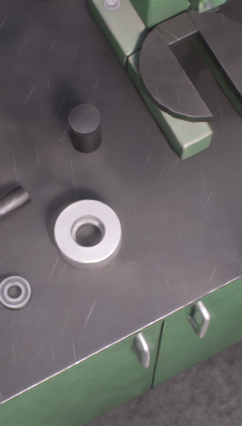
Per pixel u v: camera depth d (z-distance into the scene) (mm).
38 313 1107
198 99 1130
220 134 1182
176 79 1139
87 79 1210
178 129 1136
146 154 1174
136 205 1151
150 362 1576
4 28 1236
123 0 1197
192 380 1977
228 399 1963
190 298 1112
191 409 1957
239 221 1143
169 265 1125
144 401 1963
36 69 1215
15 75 1213
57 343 1095
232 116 1190
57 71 1214
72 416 1676
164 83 1138
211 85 1205
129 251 1132
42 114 1194
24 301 1100
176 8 1160
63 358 1089
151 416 1953
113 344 1095
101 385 1531
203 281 1118
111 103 1198
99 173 1166
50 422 1608
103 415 1954
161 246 1134
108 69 1214
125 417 1953
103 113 1193
